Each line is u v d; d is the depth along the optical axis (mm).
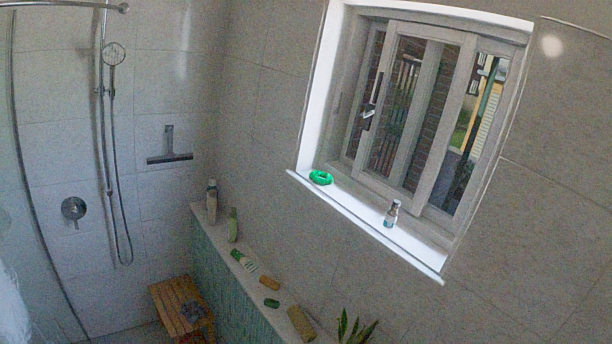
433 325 623
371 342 790
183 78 1245
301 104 920
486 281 520
